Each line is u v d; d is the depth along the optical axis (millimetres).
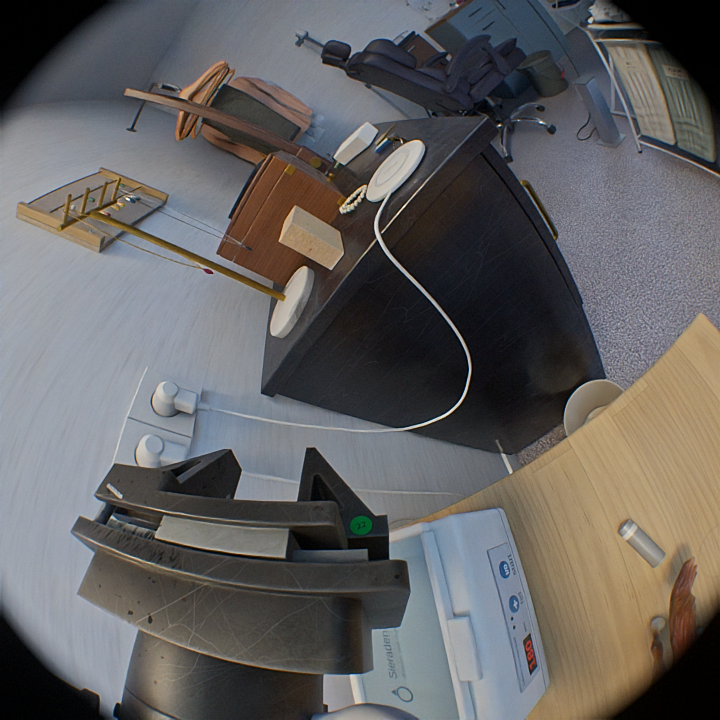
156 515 61
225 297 483
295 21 1033
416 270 291
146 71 941
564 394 594
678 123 282
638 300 634
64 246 272
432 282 305
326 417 454
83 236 290
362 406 452
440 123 235
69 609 79
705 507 74
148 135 788
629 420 157
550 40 873
